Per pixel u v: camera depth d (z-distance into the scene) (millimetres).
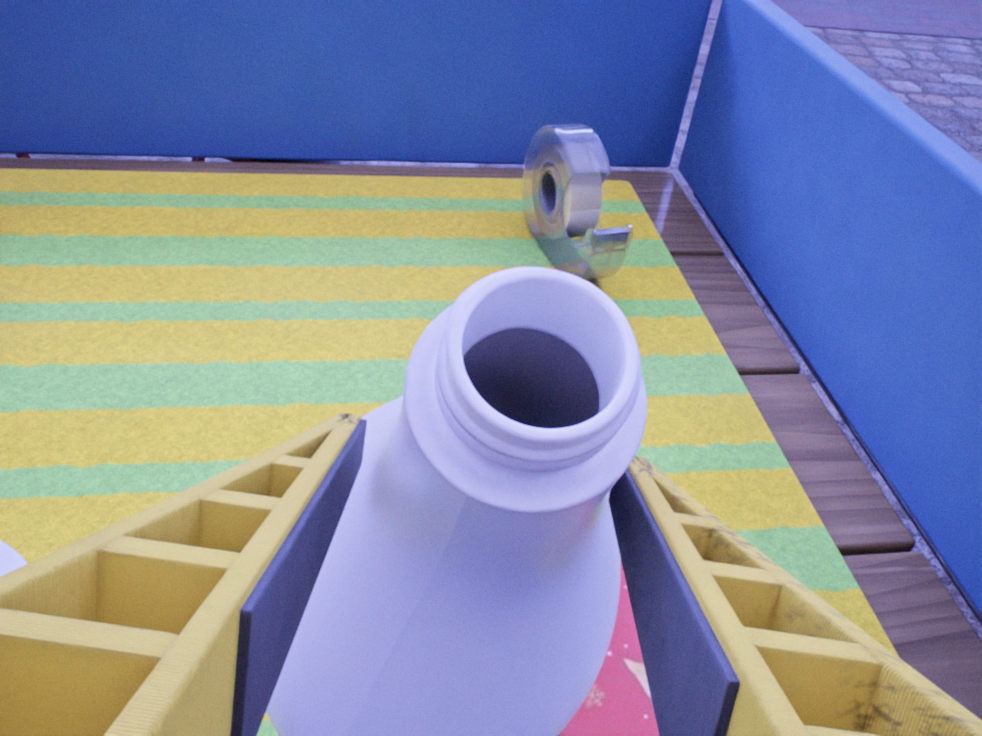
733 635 80
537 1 667
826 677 80
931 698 74
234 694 75
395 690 141
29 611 71
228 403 480
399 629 139
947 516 432
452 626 138
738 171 655
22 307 531
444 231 651
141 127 690
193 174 686
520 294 114
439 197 693
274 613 83
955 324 424
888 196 475
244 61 667
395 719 142
